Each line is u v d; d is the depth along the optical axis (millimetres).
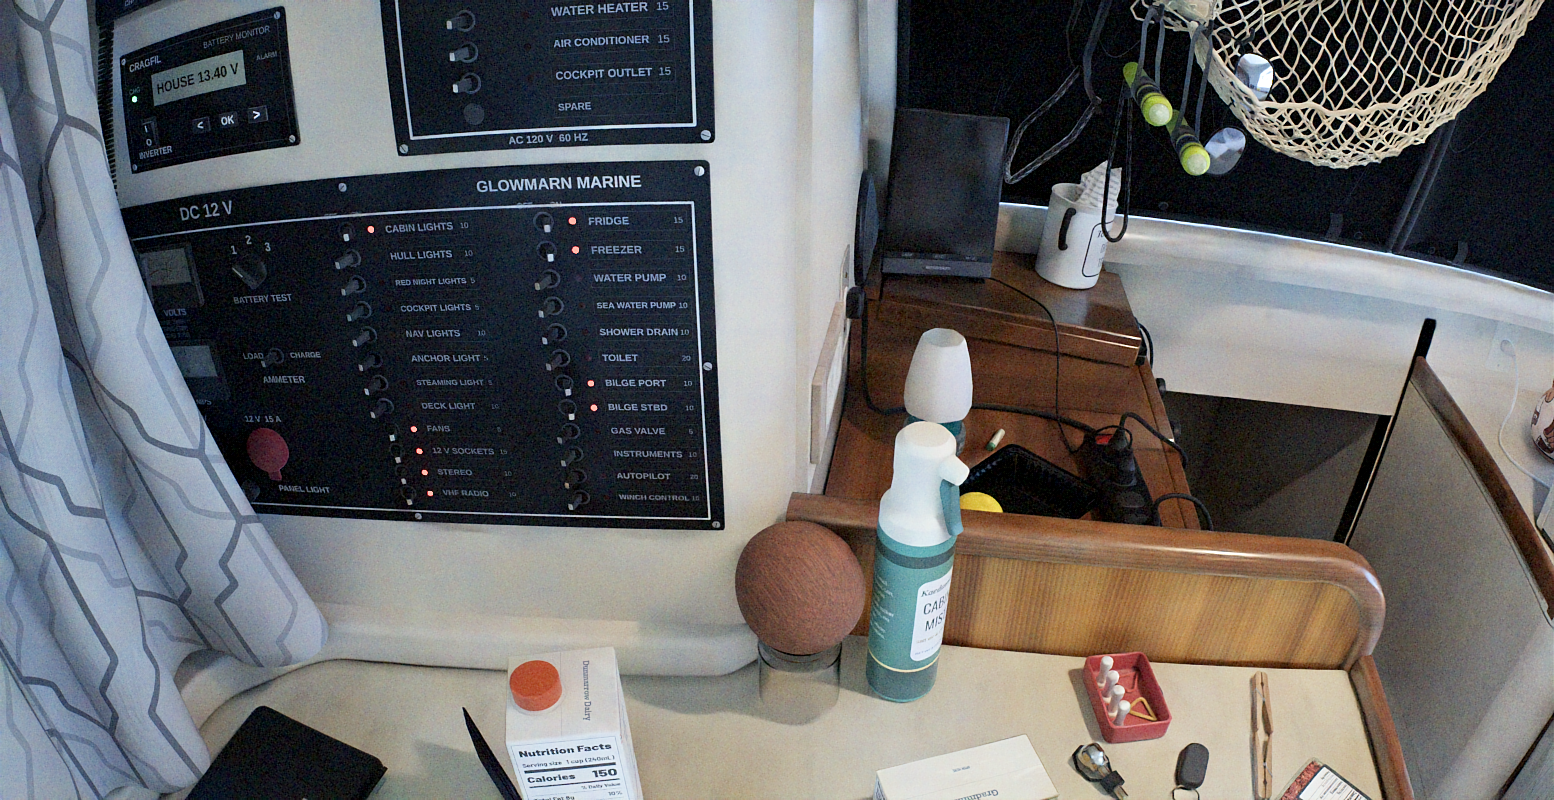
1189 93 1156
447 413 681
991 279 1256
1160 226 1330
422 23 523
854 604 694
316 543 764
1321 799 579
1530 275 1222
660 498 721
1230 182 1258
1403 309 1369
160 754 548
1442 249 1247
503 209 593
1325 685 774
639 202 591
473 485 717
